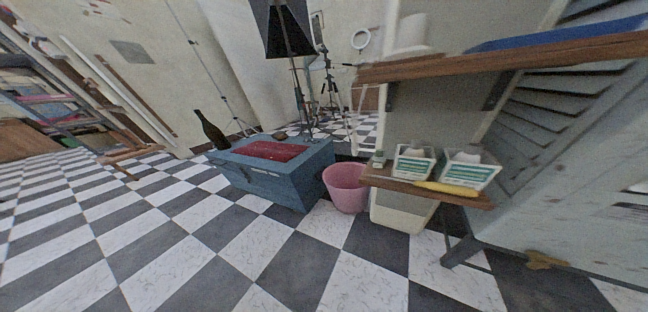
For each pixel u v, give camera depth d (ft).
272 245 2.142
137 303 1.673
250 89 6.556
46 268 2.161
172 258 2.112
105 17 3.705
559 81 0.778
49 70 5.036
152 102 4.648
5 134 7.437
